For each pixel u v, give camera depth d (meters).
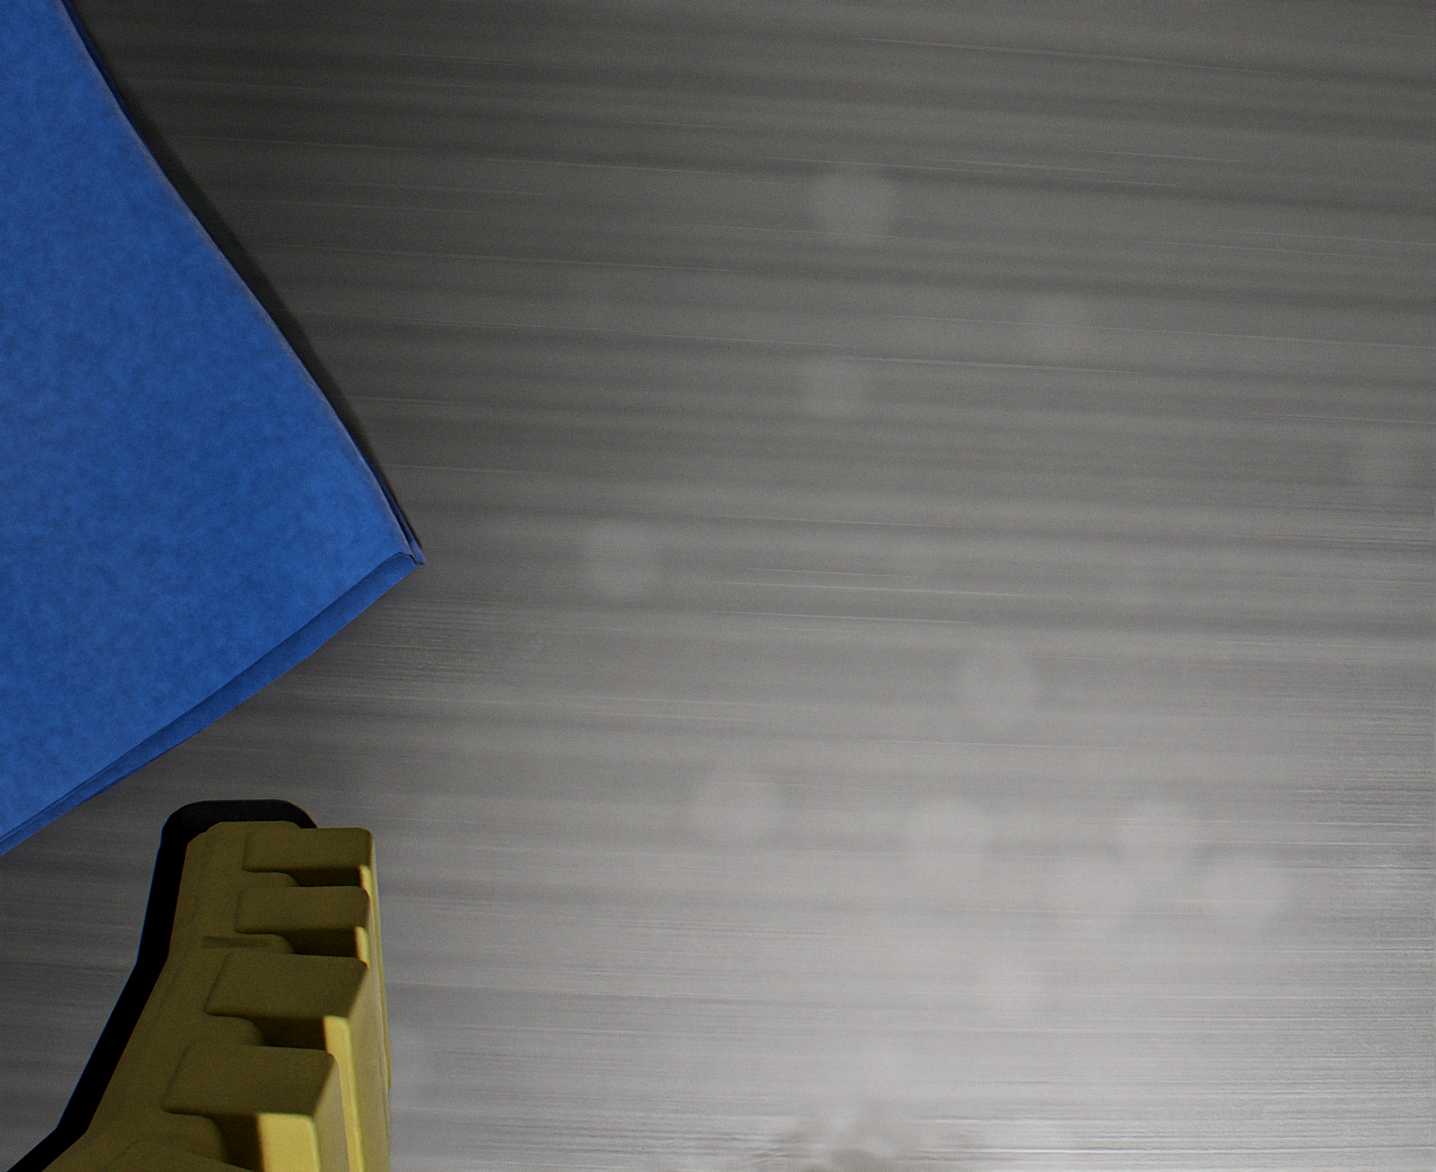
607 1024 0.438
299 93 0.443
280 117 0.441
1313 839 0.470
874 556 0.458
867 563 0.457
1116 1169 0.456
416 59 0.448
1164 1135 0.458
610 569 0.447
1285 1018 0.465
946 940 0.453
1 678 0.407
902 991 0.451
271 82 0.442
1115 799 0.463
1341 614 0.476
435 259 0.445
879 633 0.456
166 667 0.413
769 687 0.451
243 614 0.417
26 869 0.417
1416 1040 0.470
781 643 0.452
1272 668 0.472
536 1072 0.434
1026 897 0.457
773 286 0.459
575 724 0.443
